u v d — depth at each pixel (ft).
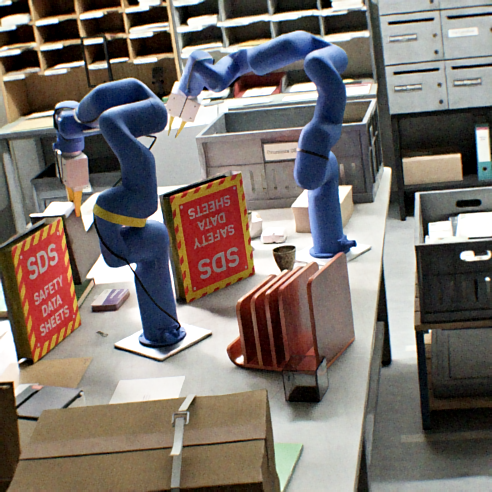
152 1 18.650
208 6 19.636
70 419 5.807
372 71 19.511
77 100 20.721
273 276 8.432
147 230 8.452
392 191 20.265
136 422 5.675
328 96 9.617
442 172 18.929
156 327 8.671
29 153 21.369
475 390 11.786
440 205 12.995
